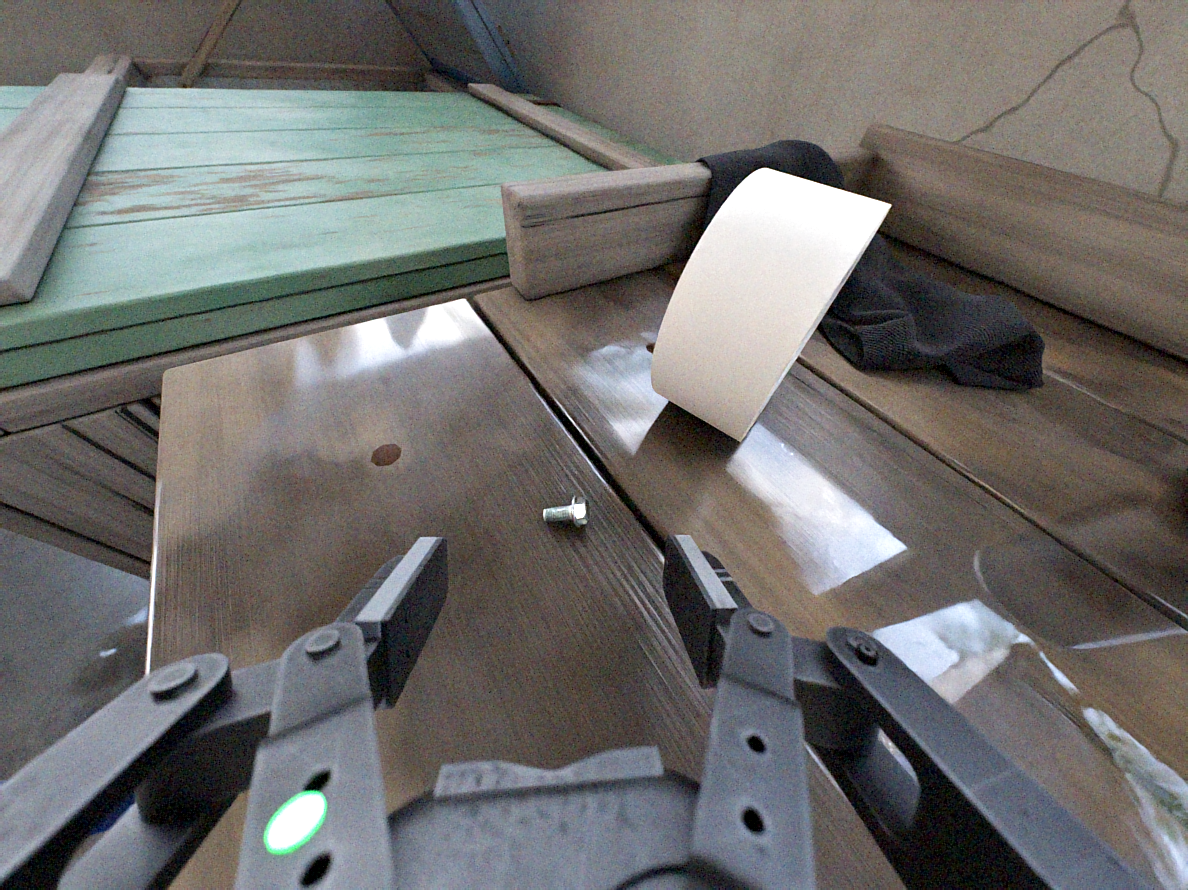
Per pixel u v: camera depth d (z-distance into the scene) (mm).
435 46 1071
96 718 52
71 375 254
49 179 307
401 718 109
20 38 910
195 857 89
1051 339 304
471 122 646
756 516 166
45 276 251
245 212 340
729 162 292
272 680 64
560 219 233
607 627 131
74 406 260
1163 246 287
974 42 372
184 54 1055
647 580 143
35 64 942
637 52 693
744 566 151
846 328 263
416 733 108
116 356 259
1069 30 327
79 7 927
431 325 235
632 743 111
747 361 129
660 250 304
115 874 50
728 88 584
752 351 126
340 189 397
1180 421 246
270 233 319
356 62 1254
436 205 394
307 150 468
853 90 461
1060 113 347
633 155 540
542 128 633
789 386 230
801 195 127
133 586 764
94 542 331
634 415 200
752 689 57
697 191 284
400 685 81
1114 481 203
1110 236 304
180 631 118
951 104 400
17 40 910
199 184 370
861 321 267
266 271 281
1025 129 367
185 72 952
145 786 54
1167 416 248
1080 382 265
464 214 386
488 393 200
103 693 653
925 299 290
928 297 290
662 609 137
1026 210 335
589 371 221
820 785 109
